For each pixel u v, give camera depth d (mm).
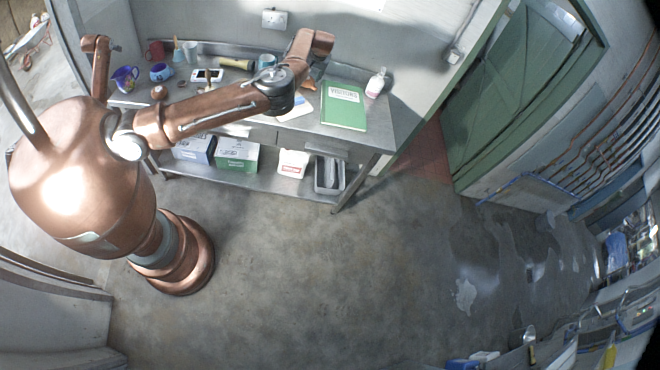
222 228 1589
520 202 2068
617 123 652
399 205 1921
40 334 427
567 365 393
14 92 196
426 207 1958
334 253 1634
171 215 1111
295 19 959
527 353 826
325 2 867
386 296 1521
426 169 2182
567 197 1783
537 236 2046
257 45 1103
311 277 1525
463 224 1936
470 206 2059
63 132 346
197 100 491
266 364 1181
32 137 282
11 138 1439
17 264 455
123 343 1022
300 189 1619
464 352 1309
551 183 1496
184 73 1040
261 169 1645
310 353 1259
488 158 1685
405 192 1998
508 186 1837
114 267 1271
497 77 1570
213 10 927
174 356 1084
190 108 477
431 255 1732
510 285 1663
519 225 2070
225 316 1299
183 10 915
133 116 458
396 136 1559
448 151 2325
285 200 1778
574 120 914
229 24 998
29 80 1954
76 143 347
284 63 559
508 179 1740
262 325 1313
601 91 592
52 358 414
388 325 1411
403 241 1760
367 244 1705
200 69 1040
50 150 316
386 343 1340
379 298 1508
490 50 1680
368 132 1023
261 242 1591
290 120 980
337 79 1183
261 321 1325
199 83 1016
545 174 1516
